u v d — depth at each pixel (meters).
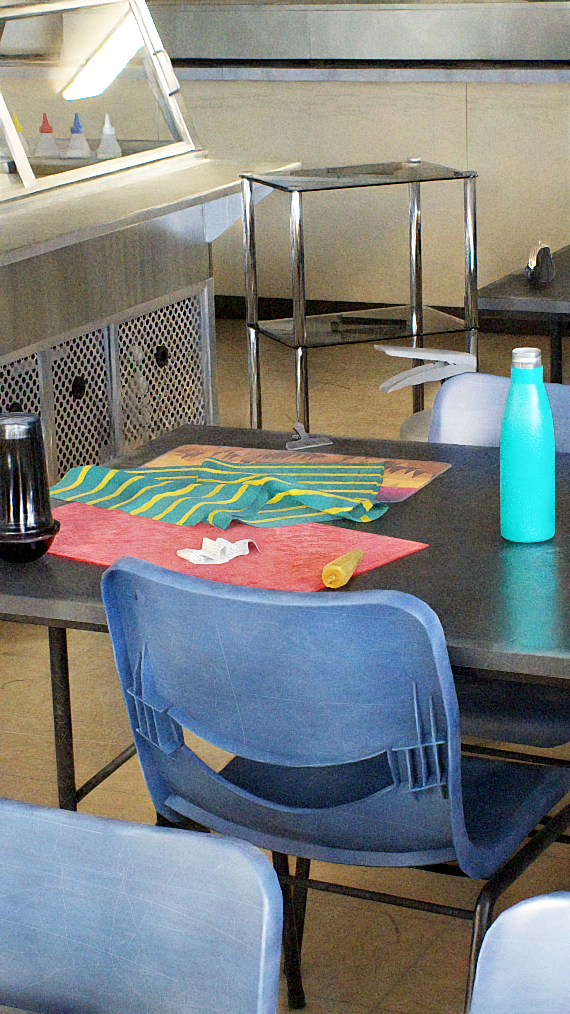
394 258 8.346
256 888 1.919
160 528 3.204
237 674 2.755
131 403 5.876
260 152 8.462
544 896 1.831
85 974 2.033
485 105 8.060
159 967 1.990
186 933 1.972
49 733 4.564
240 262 8.608
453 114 8.117
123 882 2.013
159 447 3.661
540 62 8.104
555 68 7.858
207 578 2.971
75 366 5.709
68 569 3.038
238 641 2.728
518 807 2.945
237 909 1.934
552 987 1.827
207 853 1.960
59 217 5.158
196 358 6.180
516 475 3.061
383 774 3.095
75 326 5.565
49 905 2.050
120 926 2.014
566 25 7.872
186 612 2.753
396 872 3.884
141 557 3.072
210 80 8.473
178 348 6.293
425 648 2.641
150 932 1.996
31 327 5.384
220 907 1.948
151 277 5.889
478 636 2.722
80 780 4.323
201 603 2.730
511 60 8.223
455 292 8.281
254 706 2.766
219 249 8.631
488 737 3.306
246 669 2.743
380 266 8.377
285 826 2.847
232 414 7.164
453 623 2.772
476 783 3.042
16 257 4.767
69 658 4.995
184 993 1.972
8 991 2.069
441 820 2.753
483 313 4.870
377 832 2.788
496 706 3.314
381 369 7.725
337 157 8.341
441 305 8.316
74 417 5.663
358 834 2.801
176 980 1.978
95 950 2.028
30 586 2.971
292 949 3.384
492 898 2.780
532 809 2.929
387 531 3.161
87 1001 2.032
